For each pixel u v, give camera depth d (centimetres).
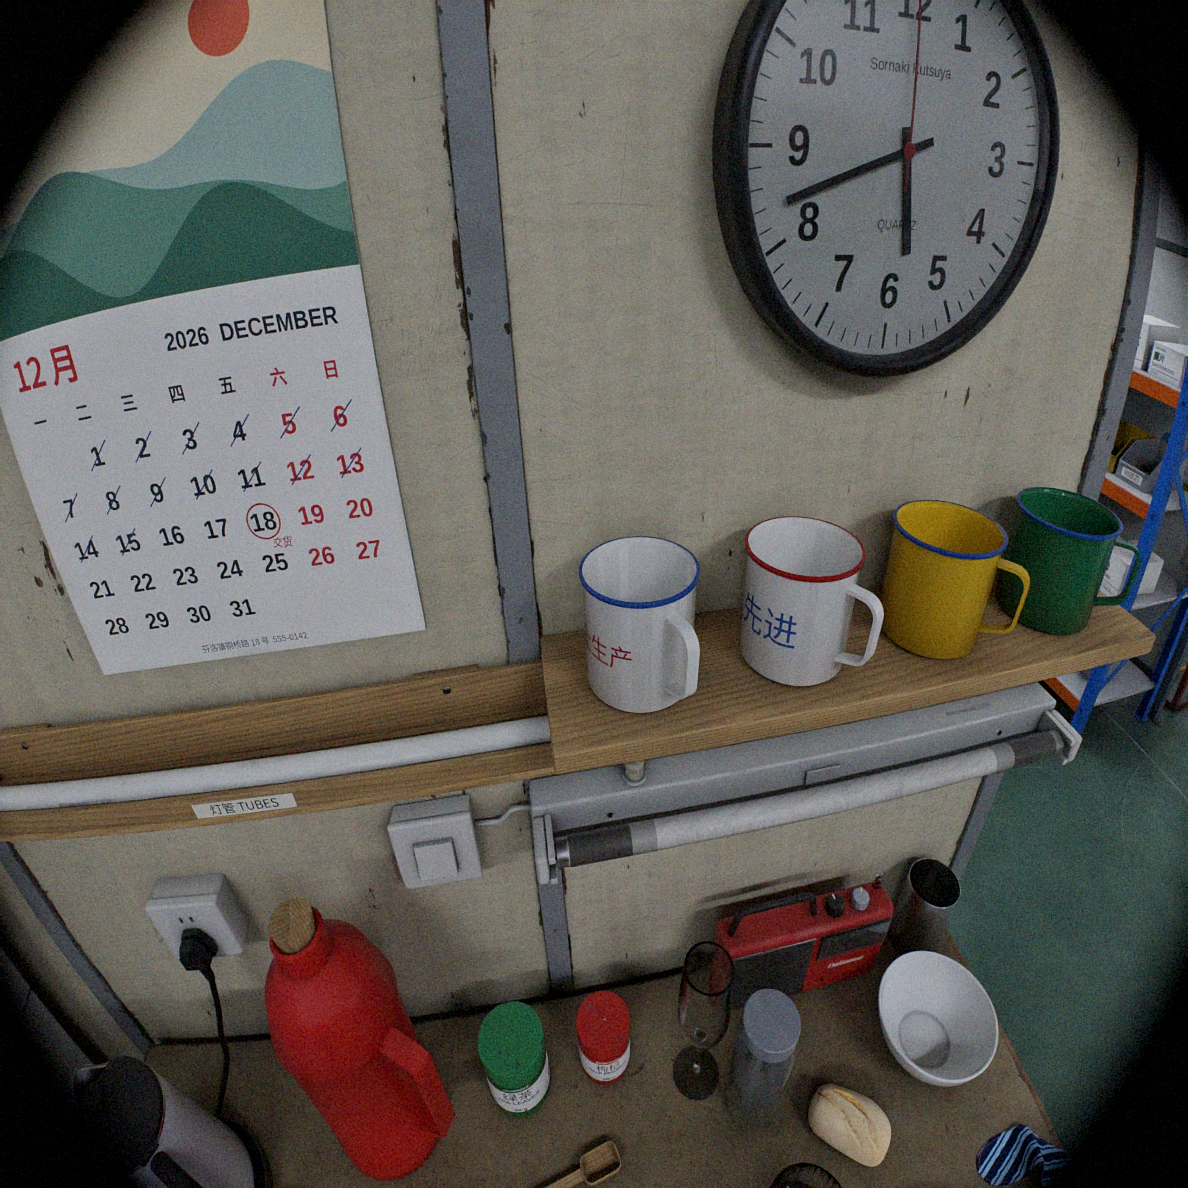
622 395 45.9
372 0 32.3
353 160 36.2
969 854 82.4
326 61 33.1
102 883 59.9
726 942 69.3
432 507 47.5
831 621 44.3
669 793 60.2
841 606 44.0
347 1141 56.6
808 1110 65.6
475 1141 65.0
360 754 49.4
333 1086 50.1
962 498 55.2
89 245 34.7
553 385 44.8
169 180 34.2
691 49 36.3
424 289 40.4
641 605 40.7
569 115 37.1
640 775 59.6
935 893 79.9
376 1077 52.7
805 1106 66.0
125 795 46.8
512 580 50.8
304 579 48.0
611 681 44.8
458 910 69.7
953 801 76.6
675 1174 61.6
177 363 39.2
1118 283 47.6
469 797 61.3
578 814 59.4
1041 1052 127.3
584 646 52.7
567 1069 71.2
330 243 37.8
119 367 38.5
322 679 52.8
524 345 43.2
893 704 46.3
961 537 51.0
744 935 69.7
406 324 41.2
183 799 46.3
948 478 54.0
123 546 44.1
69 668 48.1
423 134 36.2
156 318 37.7
